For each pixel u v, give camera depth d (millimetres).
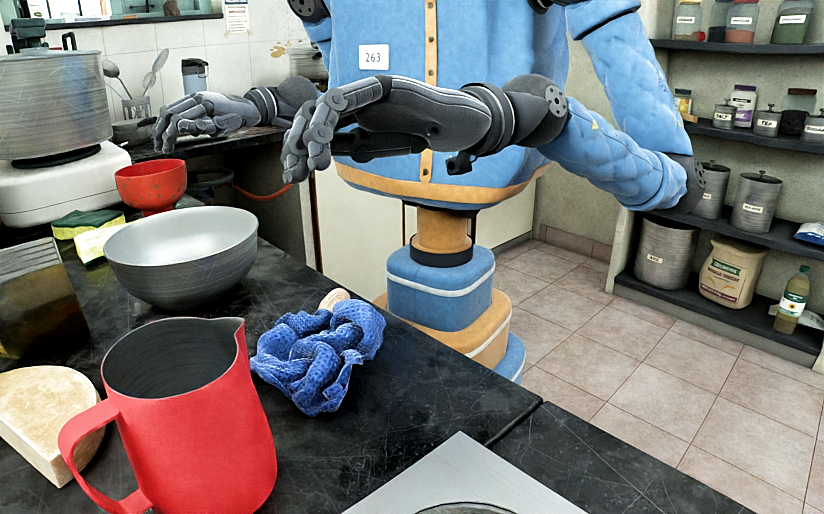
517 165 701
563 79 783
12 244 688
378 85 337
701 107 1895
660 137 573
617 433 1368
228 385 237
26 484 279
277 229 1884
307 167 326
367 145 389
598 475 287
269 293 532
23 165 741
